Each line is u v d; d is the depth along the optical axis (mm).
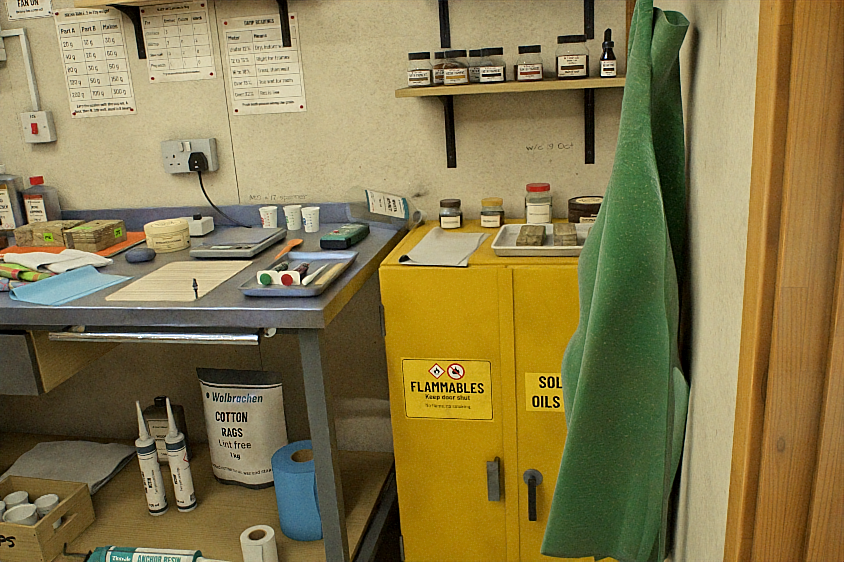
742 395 626
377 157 1971
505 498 1686
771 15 522
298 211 1969
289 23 1908
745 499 625
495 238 1654
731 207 750
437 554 1772
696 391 977
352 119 1954
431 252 1659
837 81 504
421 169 1959
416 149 1945
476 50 1769
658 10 955
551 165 1891
